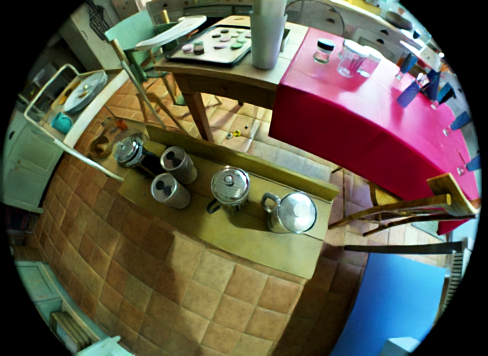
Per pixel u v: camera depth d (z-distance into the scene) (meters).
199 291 0.839
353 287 0.793
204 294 0.832
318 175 1.081
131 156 0.435
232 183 0.372
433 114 0.370
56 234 0.939
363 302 0.574
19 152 0.628
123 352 0.542
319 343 0.669
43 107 1.345
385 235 0.896
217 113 1.306
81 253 0.895
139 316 0.756
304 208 0.315
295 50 0.459
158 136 0.641
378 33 0.706
